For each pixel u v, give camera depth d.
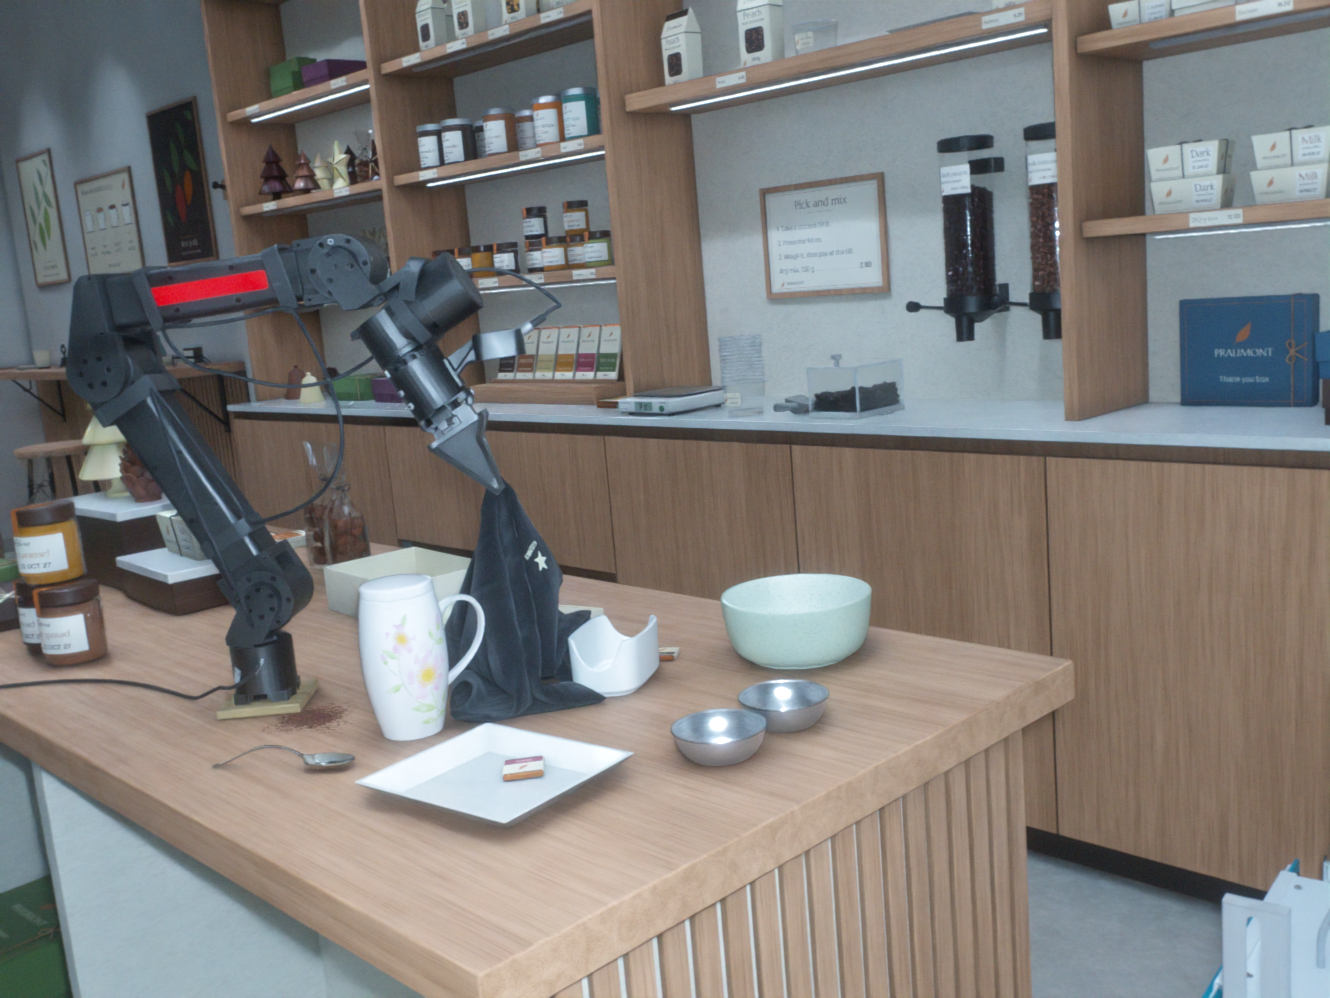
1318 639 2.052
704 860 0.889
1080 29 2.298
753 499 2.872
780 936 1.015
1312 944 1.327
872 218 2.963
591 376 3.593
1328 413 2.096
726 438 2.963
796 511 2.788
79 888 1.471
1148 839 2.330
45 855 2.263
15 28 6.415
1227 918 1.142
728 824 0.934
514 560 1.236
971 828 1.191
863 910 1.082
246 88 4.547
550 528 3.415
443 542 3.791
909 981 1.131
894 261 2.952
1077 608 2.347
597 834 0.936
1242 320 2.373
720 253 3.326
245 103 4.548
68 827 1.458
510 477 3.499
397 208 3.874
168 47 5.303
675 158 3.281
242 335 5.300
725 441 2.904
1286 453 2.081
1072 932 2.270
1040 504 2.363
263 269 1.205
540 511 3.432
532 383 3.742
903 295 2.951
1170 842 2.300
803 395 2.942
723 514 2.948
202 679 1.416
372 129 4.340
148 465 1.245
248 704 1.279
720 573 2.989
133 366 1.227
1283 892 1.431
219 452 5.617
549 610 1.250
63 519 1.530
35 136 6.484
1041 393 2.748
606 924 0.828
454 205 4.014
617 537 3.227
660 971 0.920
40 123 6.408
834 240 3.051
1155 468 2.194
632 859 0.891
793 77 2.785
